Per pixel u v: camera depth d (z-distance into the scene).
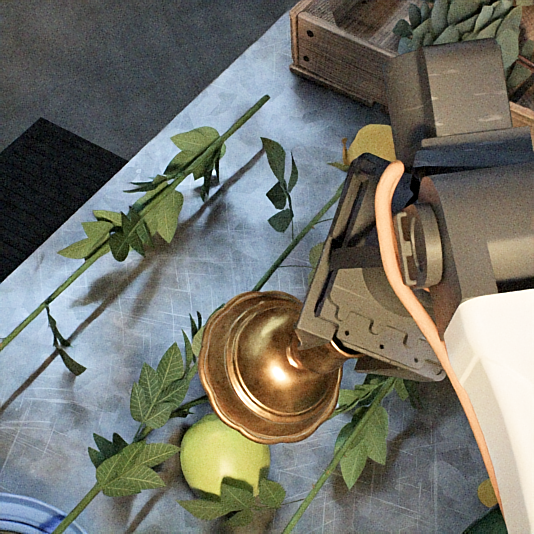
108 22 2.961
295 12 1.468
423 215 0.658
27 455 1.228
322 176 1.427
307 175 1.428
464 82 0.711
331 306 0.819
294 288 1.340
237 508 1.147
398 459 1.224
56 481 1.212
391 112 0.747
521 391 0.624
